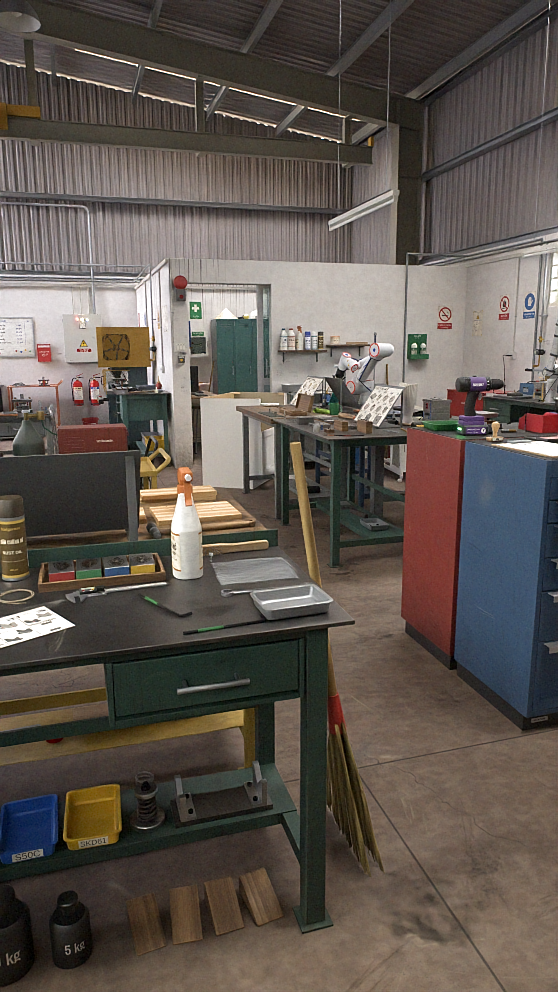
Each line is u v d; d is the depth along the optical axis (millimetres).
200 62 8232
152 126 10631
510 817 2012
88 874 1803
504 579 2491
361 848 1777
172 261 7328
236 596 1582
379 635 3286
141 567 1707
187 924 1623
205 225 11161
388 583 4003
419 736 2434
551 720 2493
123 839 1700
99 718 1852
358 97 8854
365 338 8134
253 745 2179
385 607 3637
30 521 1942
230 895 1688
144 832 1722
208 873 1805
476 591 2676
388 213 10548
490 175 8006
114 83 10255
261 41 8368
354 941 1595
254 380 11317
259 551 1928
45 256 10570
